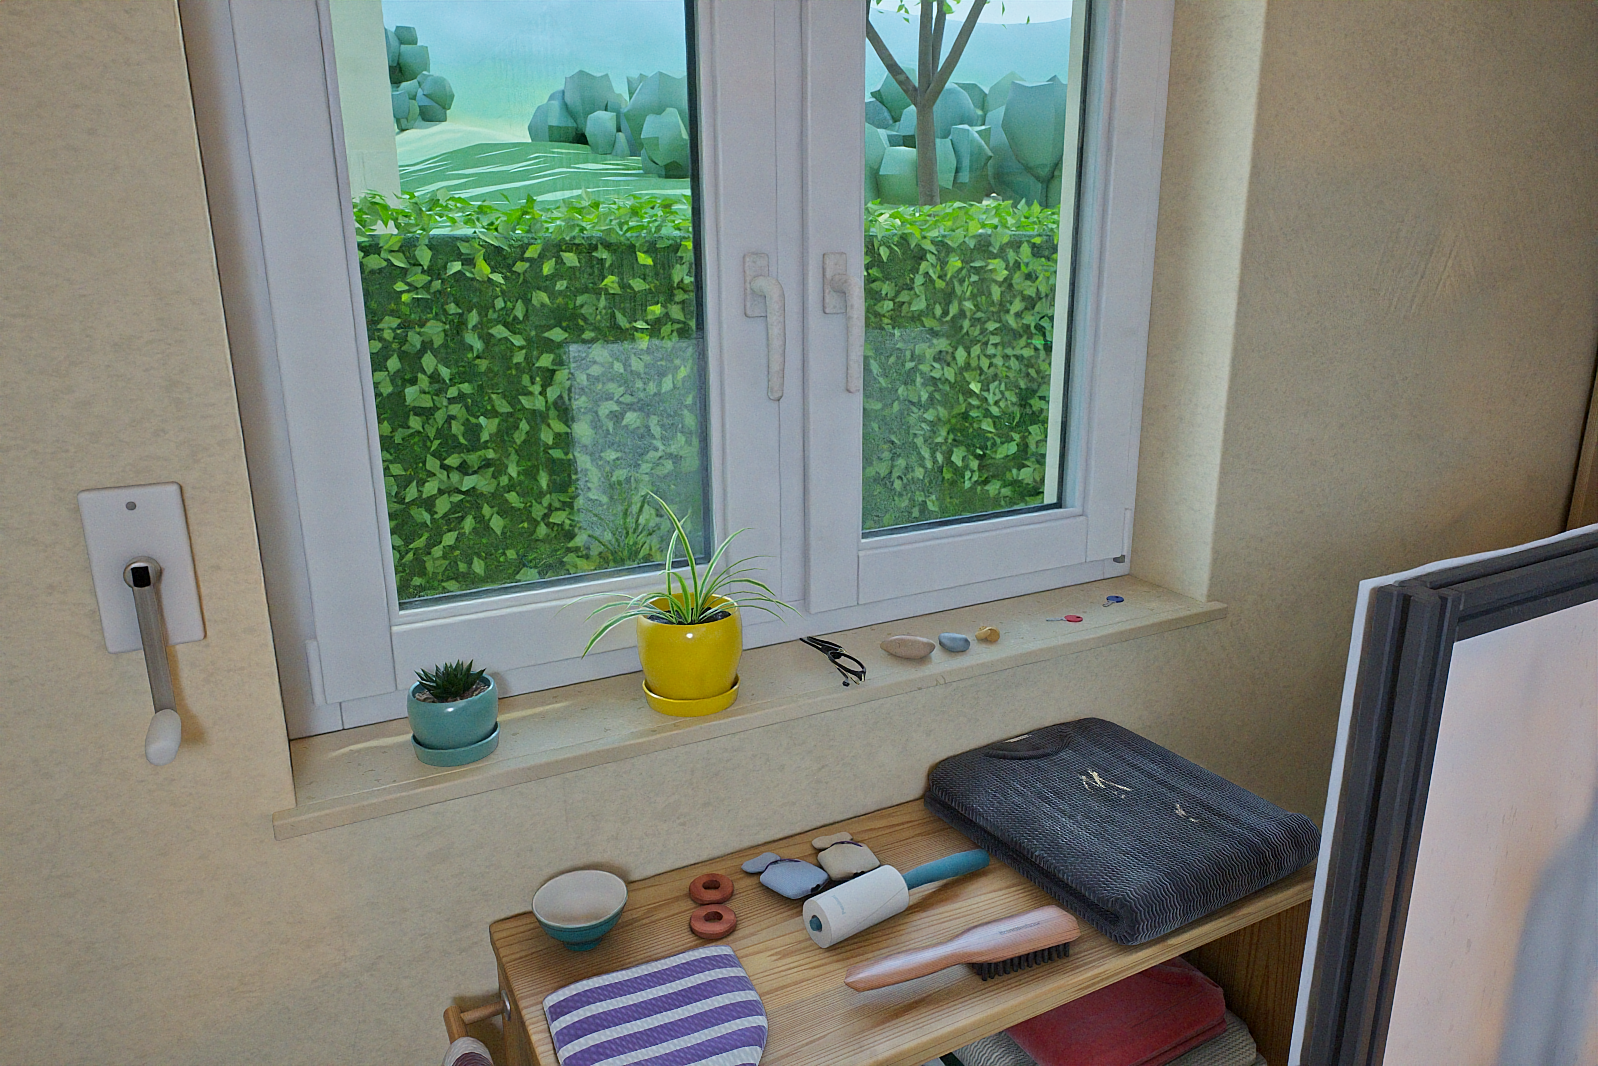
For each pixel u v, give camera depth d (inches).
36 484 32.78
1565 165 65.83
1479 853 28.07
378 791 39.73
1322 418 60.64
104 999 37.23
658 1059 34.67
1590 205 68.09
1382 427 63.41
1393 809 22.98
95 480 33.48
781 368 46.74
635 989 37.86
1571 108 64.76
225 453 34.96
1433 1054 29.61
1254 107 52.72
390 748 43.11
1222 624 60.76
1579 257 68.88
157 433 33.97
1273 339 57.20
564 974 39.63
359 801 39.02
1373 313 60.57
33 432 32.44
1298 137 54.55
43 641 33.85
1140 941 40.17
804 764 49.14
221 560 35.67
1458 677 25.69
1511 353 67.83
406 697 45.68
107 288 32.46
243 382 39.99
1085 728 53.89
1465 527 70.01
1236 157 54.04
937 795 49.10
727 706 46.43
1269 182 54.32
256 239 39.10
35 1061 36.65
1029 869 44.60
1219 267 55.87
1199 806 46.30
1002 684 53.81
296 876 39.37
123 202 32.15
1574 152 65.96
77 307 32.22
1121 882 41.20
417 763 41.85
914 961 38.37
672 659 44.70
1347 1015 24.72
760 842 49.01
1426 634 21.87
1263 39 51.86
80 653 34.41
